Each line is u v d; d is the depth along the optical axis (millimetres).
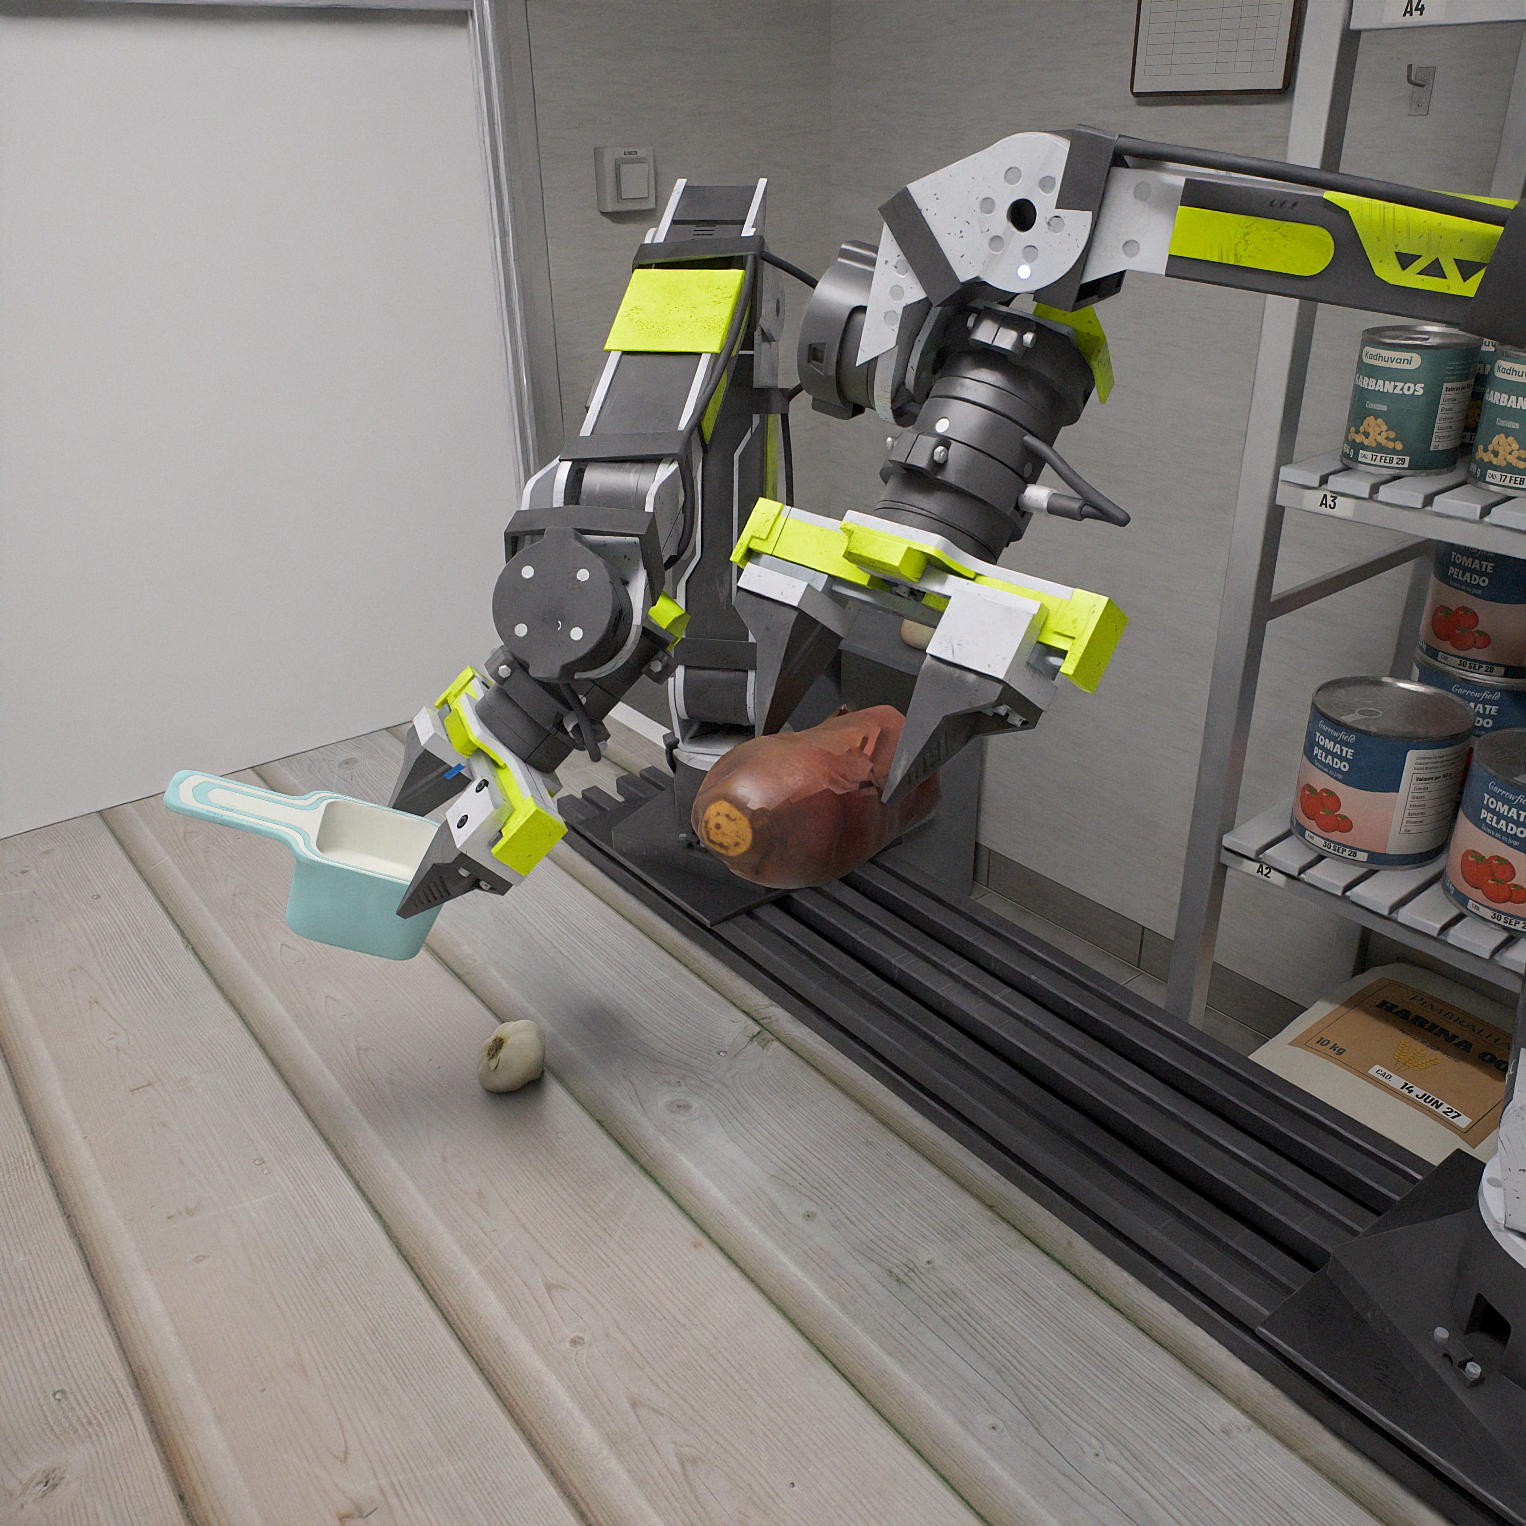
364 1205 755
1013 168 487
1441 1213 674
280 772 1254
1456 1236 641
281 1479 605
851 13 2052
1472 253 423
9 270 1008
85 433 1079
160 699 1190
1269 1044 1569
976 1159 779
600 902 1039
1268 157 1615
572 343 1987
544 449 2028
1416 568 1587
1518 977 1221
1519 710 1401
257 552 1198
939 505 527
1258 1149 726
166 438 1118
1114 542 1965
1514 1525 532
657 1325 677
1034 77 1834
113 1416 635
